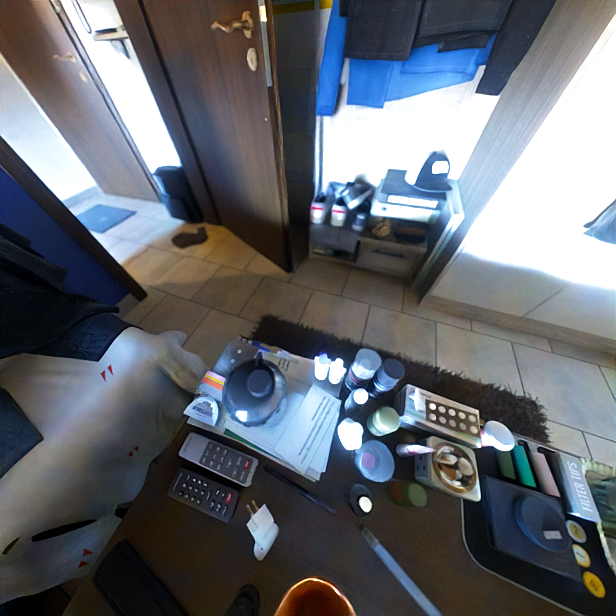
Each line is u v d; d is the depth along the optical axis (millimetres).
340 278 1341
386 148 1107
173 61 979
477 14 565
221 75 805
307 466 385
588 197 597
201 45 791
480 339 1030
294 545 340
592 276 740
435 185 943
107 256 1053
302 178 1287
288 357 532
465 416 375
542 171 595
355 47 708
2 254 490
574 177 579
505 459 384
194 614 299
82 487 470
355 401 374
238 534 350
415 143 1047
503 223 727
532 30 594
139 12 926
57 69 1440
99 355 526
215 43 736
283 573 321
